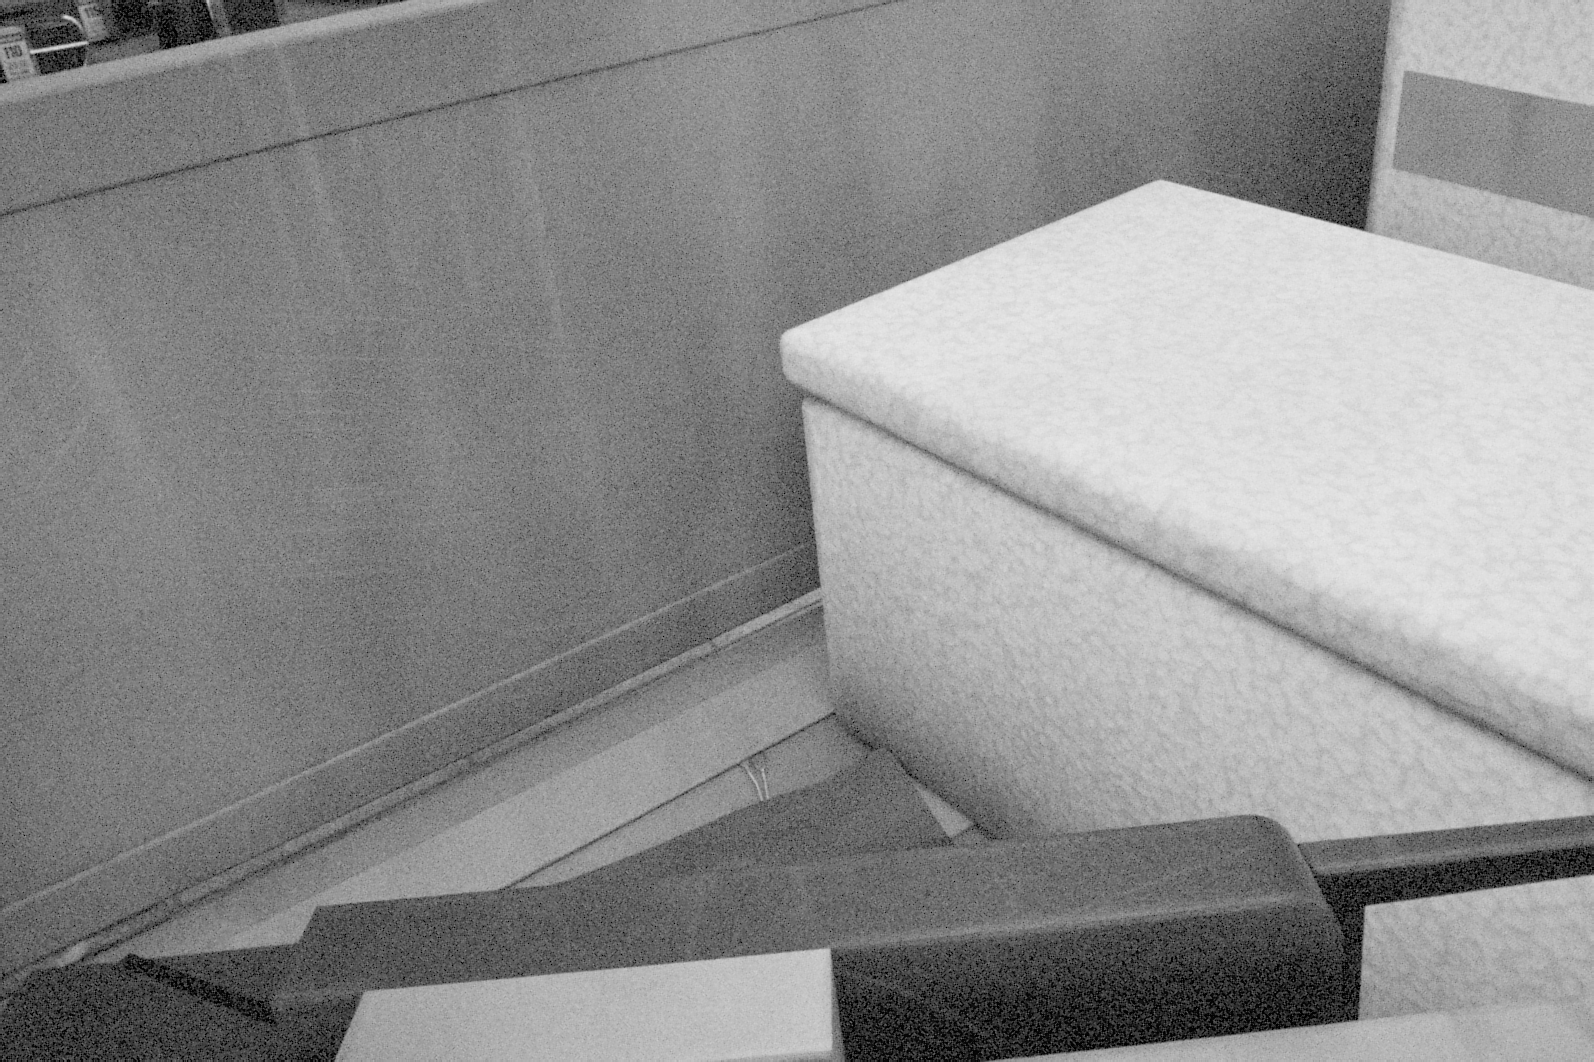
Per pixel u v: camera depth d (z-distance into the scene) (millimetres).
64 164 397
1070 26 617
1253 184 740
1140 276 511
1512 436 391
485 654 554
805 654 619
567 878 514
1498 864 73
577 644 580
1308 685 355
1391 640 328
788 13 526
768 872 70
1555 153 561
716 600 617
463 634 544
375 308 472
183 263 428
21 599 436
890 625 507
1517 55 560
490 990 63
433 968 65
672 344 552
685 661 1532
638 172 514
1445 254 509
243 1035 68
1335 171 782
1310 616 345
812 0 530
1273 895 64
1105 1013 66
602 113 496
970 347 468
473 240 484
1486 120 581
